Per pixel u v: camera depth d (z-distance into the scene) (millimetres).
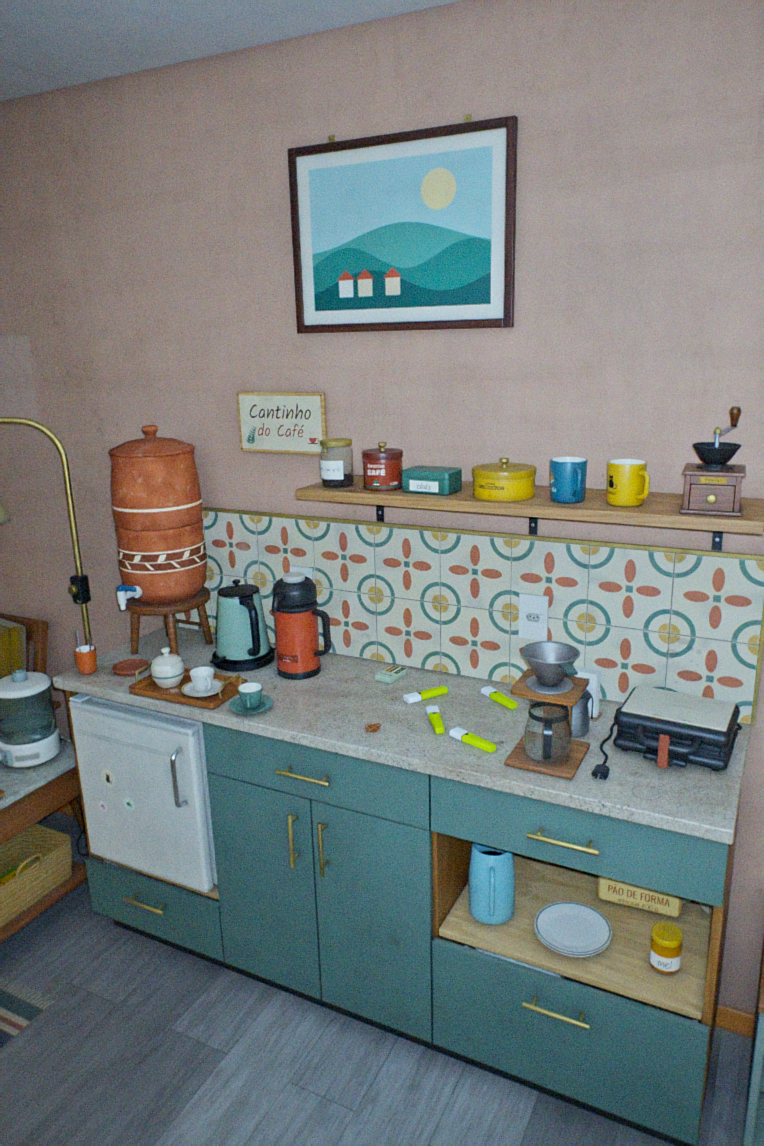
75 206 2439
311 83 2013
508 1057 1924
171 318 2385
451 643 2229
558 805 1690
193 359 2387
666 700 1842
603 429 1909
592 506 1752
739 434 1781
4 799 2245
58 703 2889
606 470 1930
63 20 1829
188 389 2424
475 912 1968
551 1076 1881
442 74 1868
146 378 2485
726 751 1724
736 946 2091
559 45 1745
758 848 1999
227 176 2184
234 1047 2139
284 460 2334
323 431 2237
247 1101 1986
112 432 2603
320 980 2151
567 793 1659
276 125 2083
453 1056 2089
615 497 1738
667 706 1812
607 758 1769
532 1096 1981
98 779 2331
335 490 2011
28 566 2952
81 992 2333
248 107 2105
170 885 2347
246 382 2325
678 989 1753
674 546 1904
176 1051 2131
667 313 1784
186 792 2177
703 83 1645
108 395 2571
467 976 1917
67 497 2522
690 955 1847
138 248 2375
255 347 2281
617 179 1761
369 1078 2040
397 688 2173
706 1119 1912
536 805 1714
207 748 2114
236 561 2497
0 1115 1967
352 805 1942
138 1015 2249
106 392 2571
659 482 1883
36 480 2818
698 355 1777
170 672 2181
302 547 2372
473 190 1891
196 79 2152
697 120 1666
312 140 2050
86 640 2652
